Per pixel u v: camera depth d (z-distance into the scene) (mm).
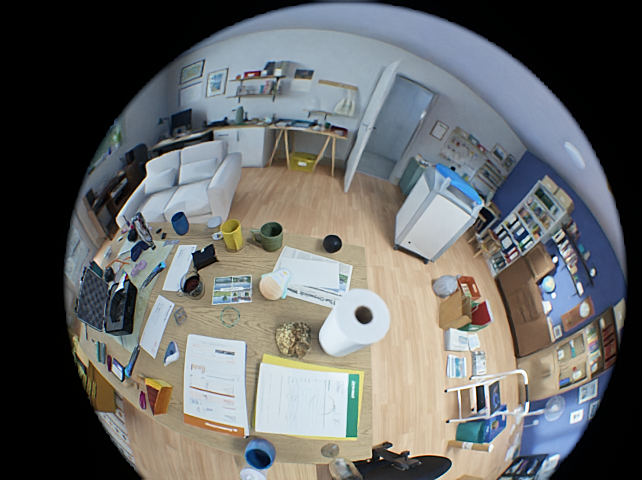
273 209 1779
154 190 863
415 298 1717
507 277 2204
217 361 398
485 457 874
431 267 2045
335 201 2143
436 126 1839
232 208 1631
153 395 203
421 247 1810
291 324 508
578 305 827
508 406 1315
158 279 427
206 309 465
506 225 2258
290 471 441
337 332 360
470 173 2455
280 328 495
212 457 525
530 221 1751
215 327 451
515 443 954
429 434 1034
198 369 360
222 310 481
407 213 1728
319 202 2045
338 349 431
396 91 2261
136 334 295
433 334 1564
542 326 1381
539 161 1251
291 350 471
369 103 1637
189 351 373
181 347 372
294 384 444
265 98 1440
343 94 1546
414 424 1071
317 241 738
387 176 3144
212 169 1124
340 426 402
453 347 1433
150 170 748
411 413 1121
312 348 521
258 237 663
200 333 422
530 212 1824
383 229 2118
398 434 1004
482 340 1731
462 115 1506
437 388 1285
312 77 1243
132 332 285
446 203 1308
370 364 544
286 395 418
